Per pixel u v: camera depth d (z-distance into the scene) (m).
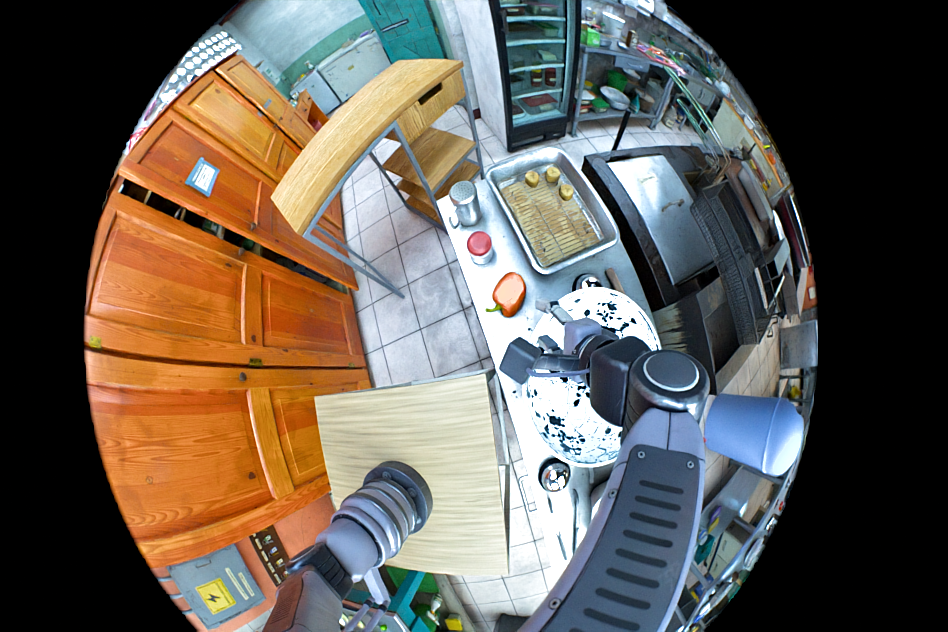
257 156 0.788
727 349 0.269
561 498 0.443
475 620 1.143
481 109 1.478
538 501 0.458
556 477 0.418
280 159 1.027
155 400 0.210
